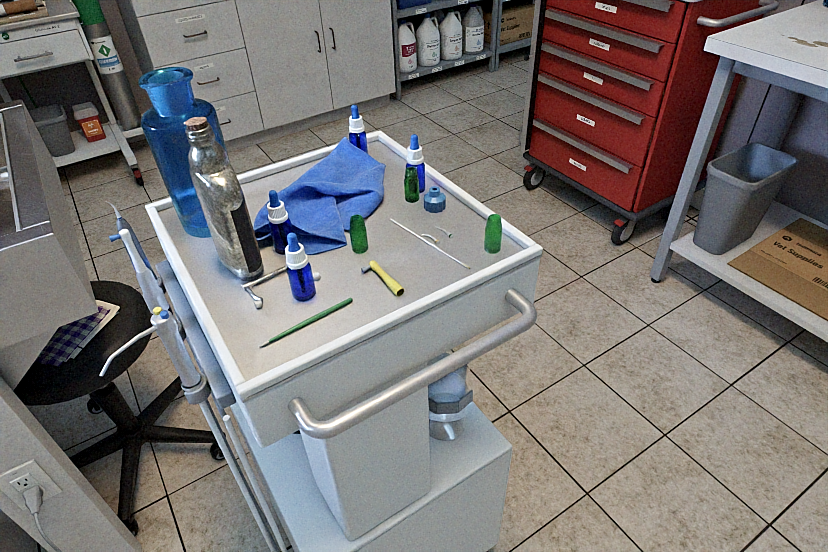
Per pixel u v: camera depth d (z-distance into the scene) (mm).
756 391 1655
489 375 1737
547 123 2262
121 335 1207
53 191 1038
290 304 643
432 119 3154
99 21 2467
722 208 1725
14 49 2168
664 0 1637
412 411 749
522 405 1647
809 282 1708
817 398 1628
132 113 2744
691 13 1614
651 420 1592
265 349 591
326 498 885
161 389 1740
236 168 2801
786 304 1650
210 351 686
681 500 1408
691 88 1828
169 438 1497
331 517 898
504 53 3932
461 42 3437
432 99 3366
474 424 1023
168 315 573
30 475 1001
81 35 2280
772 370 1712
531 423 1599
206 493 1469
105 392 1377
